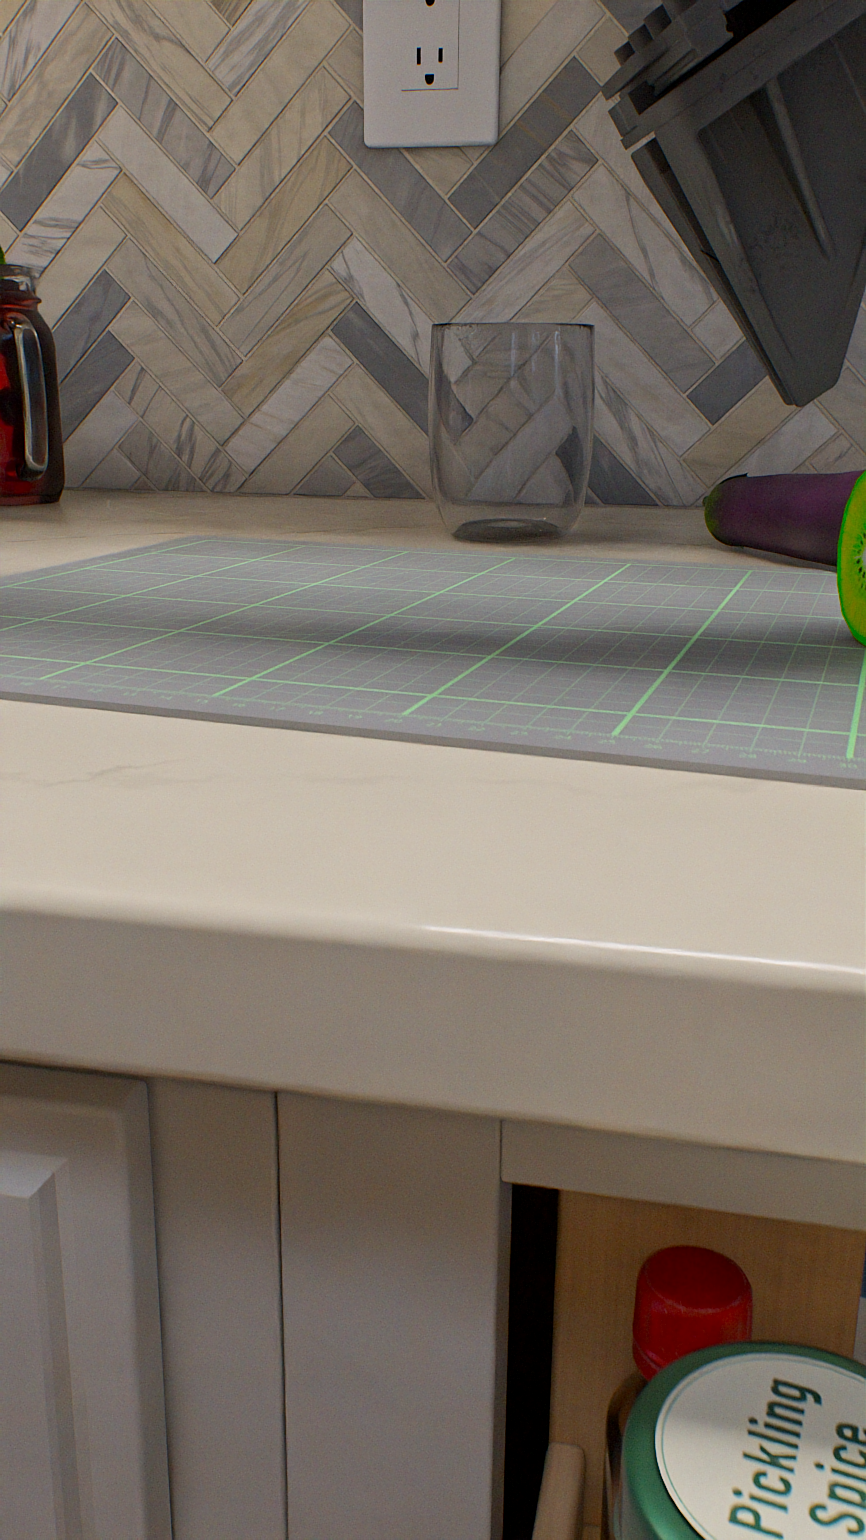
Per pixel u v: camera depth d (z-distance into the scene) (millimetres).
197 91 784
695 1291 254
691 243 353
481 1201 253
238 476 846
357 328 803
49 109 806
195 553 568
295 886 209
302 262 799
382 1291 264
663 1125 194
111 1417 268
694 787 261
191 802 249
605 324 773
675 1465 200
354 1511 281
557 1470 295
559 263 769
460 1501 275
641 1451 203
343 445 826
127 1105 250
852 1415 210
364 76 758
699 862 221
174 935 203
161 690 326
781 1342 226
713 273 350
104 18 785
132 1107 251
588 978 190
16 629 400
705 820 242
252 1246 268
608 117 742
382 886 210
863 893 209
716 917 199
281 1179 262
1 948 210
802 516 542
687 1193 243
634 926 195
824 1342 283
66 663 355
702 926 196
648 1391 215
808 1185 238
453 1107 202
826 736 291
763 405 767
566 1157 247
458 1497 274
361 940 197
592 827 238
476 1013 196
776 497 563
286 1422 279
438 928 195
